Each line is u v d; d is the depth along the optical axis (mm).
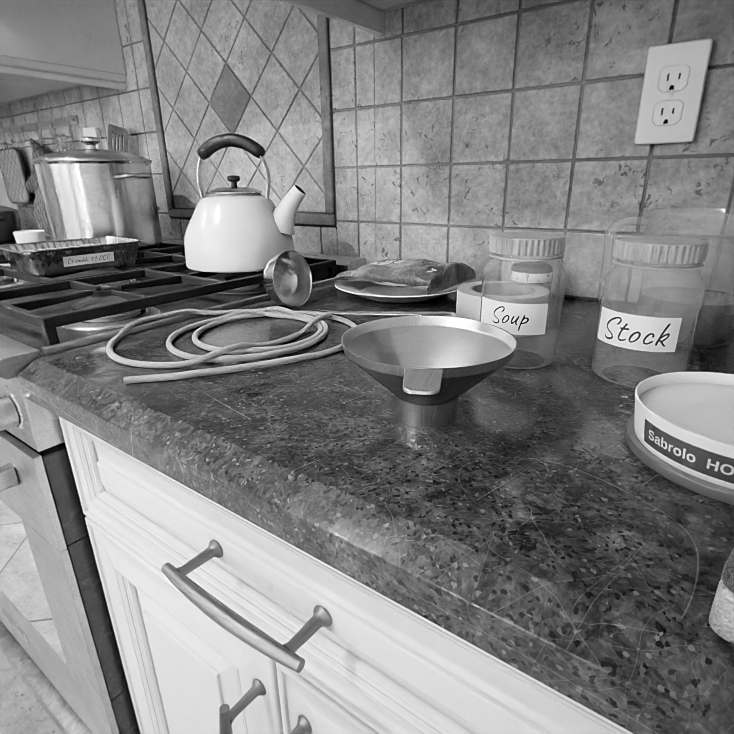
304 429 392
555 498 303
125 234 1115
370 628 352
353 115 944
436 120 851
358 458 350
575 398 440
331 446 366
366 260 1024
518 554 258
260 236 849
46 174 1052
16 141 1789
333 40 922
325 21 915
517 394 449
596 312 718
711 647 206
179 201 1333
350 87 930
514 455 351
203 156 874
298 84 997
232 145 859
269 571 409
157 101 1262
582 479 322
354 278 814
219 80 1123
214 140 858
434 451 357
